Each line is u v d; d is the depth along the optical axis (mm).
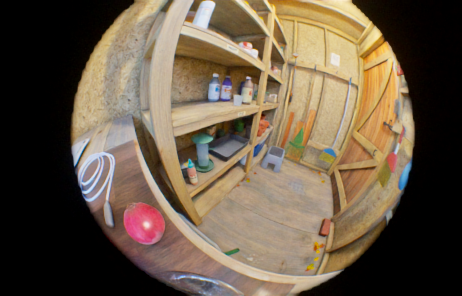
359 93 749
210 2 171
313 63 1025
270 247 463
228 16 389
